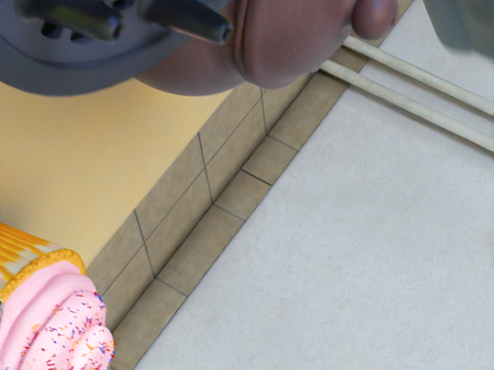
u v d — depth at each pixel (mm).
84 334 412
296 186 2653
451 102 2750
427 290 2499
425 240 2563
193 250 2572
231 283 2534
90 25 230
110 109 468
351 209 2614
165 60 373
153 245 2468
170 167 2378
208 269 2549
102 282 2344
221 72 388
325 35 378
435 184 2636
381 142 2702
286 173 2673
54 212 466
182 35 293
